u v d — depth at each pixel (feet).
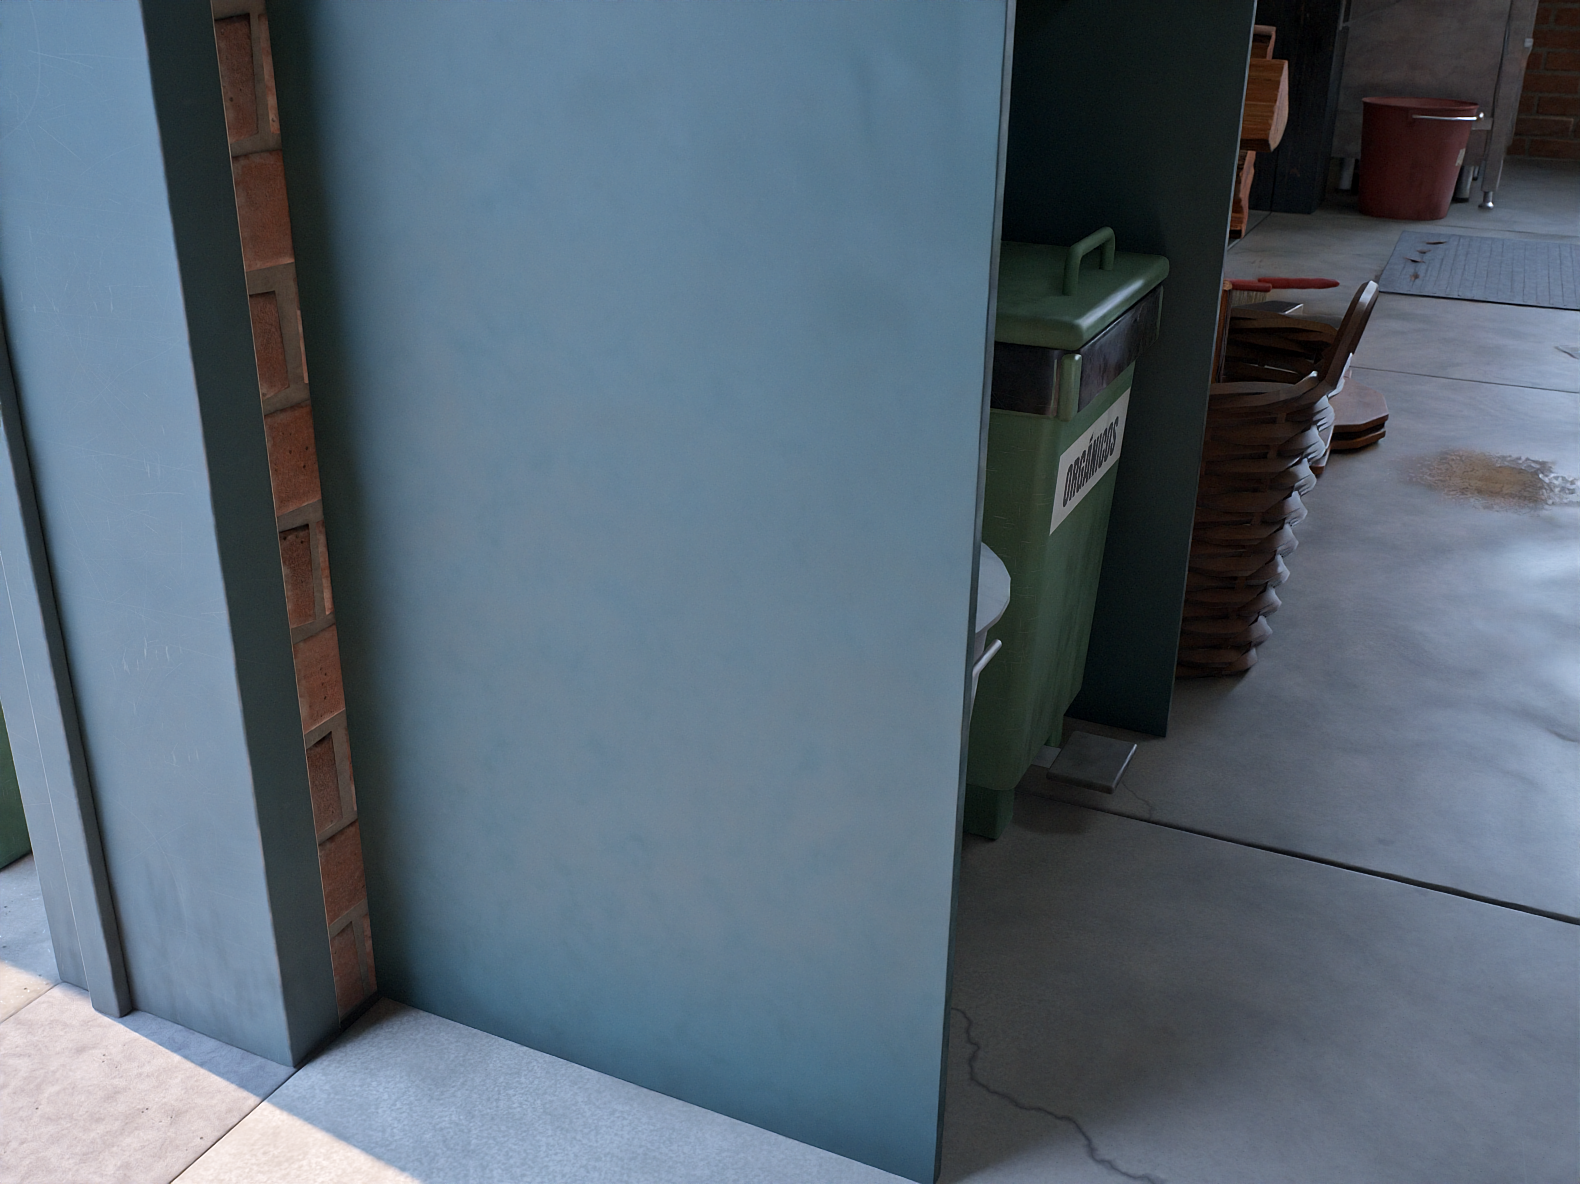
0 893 3.659
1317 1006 3.333
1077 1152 2.925
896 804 2.565
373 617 2.931
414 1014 3.268
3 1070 3.092
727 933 2.827
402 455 2.758
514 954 3.092
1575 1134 2.984
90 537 2.797
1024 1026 3.260
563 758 2.849
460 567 2.793
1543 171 15.805
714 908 2.819
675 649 2.649
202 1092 3.043
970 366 2.237
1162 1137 2.963
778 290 2.326
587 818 2.876
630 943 2.942
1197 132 3.828
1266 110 9.677
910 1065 2.751
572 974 3.041
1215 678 4.815
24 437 2.779
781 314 2.338
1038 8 3.887
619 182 2.377
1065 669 4.060
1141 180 3.927
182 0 2.390
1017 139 4.024
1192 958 3.487
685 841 2.792
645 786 2.787
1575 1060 3.183
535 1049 3.166
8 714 3.094
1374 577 5.597
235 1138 2.929
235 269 2.587
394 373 2.700
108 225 2.508
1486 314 9.624
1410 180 12.730
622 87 2.318
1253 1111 3.032
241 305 2.614
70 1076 3.078
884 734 2.526
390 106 2.508
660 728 2.724
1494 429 7.334
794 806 2.658
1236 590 4.636
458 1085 3.069
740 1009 2.880
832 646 2.509
